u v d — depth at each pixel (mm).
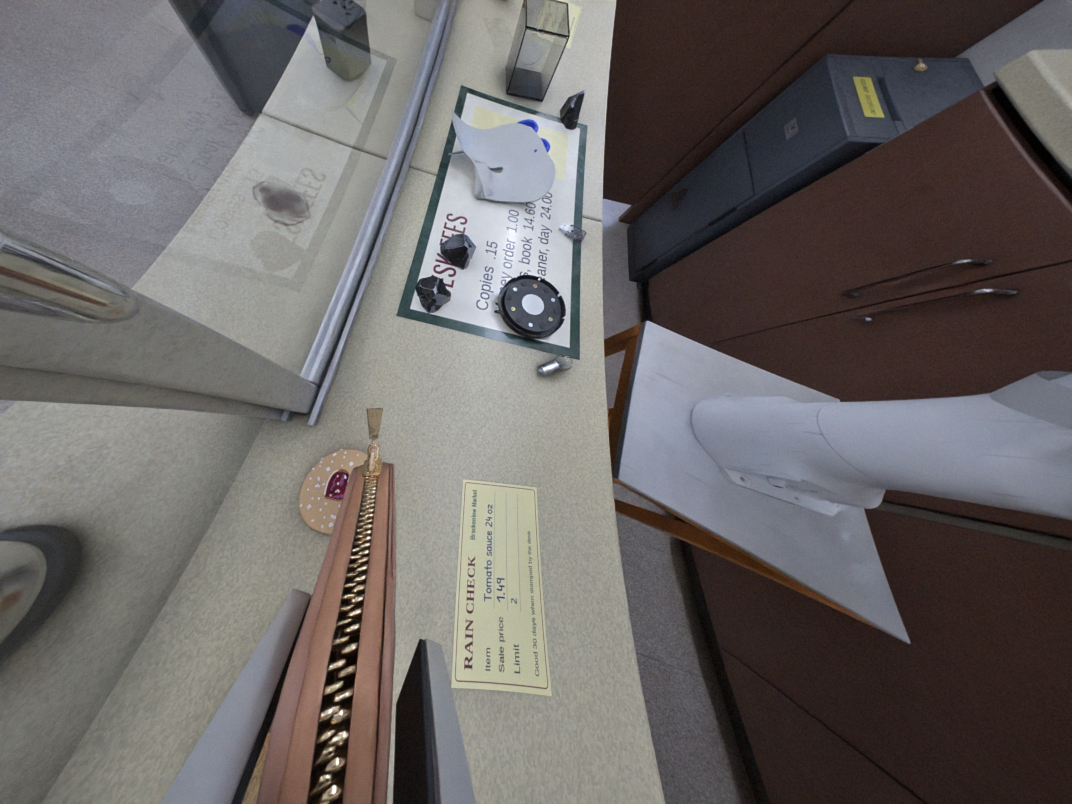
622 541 1180
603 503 303
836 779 852
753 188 1218
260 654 68
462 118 494
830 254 974
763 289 1085
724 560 1029
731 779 1027
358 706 58
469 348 342
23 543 220
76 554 229
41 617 217
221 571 237
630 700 256
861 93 1115
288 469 266
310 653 62
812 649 871
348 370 307
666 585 1157
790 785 912
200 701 219
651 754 250
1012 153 819
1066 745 674
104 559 234
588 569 280
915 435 389
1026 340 729
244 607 233
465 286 373
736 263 1191
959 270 804
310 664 61
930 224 857
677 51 1208
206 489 253
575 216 457
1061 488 351
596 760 242
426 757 70
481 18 597
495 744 234
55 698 215
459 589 256
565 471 308
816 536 534
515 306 357
